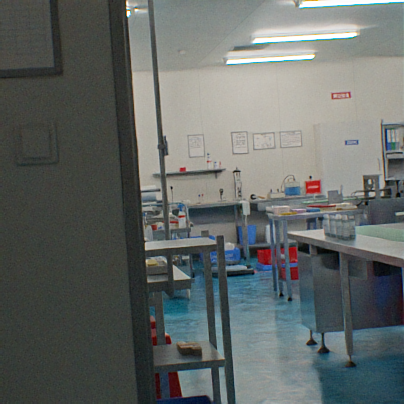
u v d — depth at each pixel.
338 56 15.030
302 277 7.098
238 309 9.279
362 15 11.014
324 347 6.846
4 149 2.149
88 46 2.167
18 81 2.151
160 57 13.491
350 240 6.030
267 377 6.152
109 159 2.175
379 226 7.120
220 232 15.142
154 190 10.461
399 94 15.435
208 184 15.111
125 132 2.173
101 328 2.178
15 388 2.159
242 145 15.156
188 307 9.680
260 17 10.609
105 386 2.181
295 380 6.005
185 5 9.511
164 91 15.015
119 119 2.172
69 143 2.165
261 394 5.698
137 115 14.973
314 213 9.586
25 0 2.144
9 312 2.155
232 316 8.858
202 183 15.100
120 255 2.181
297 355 6.797
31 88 2.154
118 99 2.171
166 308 9.727
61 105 2.162
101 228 2.175
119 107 2.171
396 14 11.130
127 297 2.184
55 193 2.163
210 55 13.689
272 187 15.225
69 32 2.162
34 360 2.162
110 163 2.176
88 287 2.174
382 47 14.271
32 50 2.147
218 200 14.953
